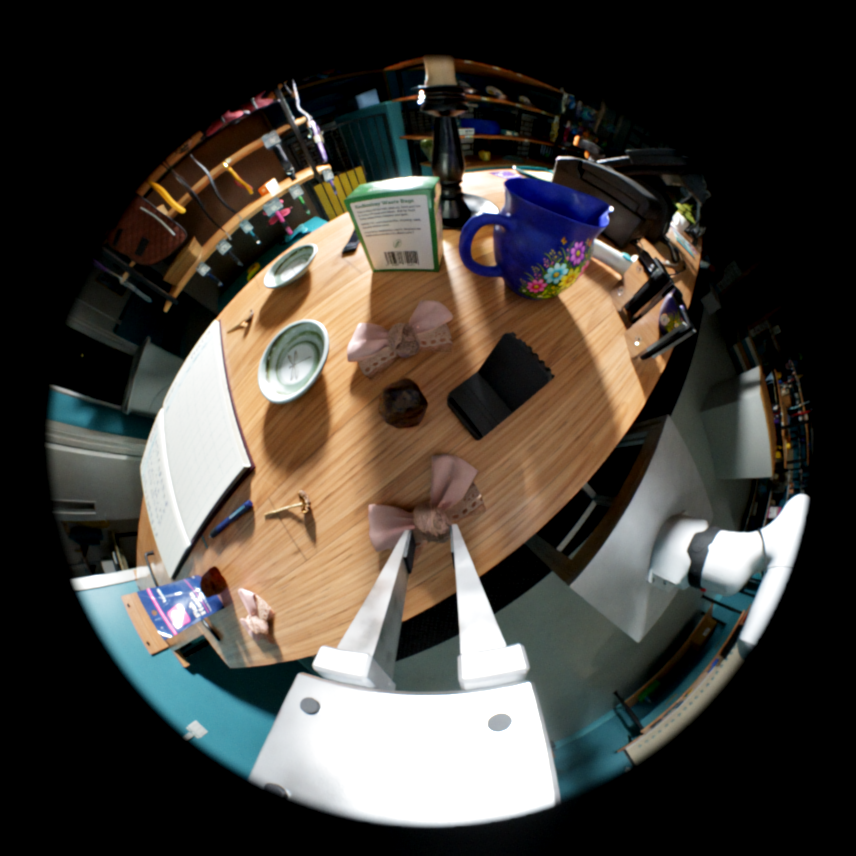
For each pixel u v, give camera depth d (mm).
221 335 239
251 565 192
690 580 142
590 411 183
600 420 181
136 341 682
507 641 956
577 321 194
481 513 180
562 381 188
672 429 286
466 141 680
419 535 173
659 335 127
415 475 190
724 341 947
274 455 204
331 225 253
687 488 264
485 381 172
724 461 736
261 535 195
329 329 216
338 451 198
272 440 206
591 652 850
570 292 199
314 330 199
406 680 955
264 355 195
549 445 183
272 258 892
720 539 110
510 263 153
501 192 238
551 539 1022
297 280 236
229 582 192
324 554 187
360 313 215
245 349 228
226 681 332
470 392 173
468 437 190
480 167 790
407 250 183
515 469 183
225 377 224
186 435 212
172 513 202
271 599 185
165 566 195
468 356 198
